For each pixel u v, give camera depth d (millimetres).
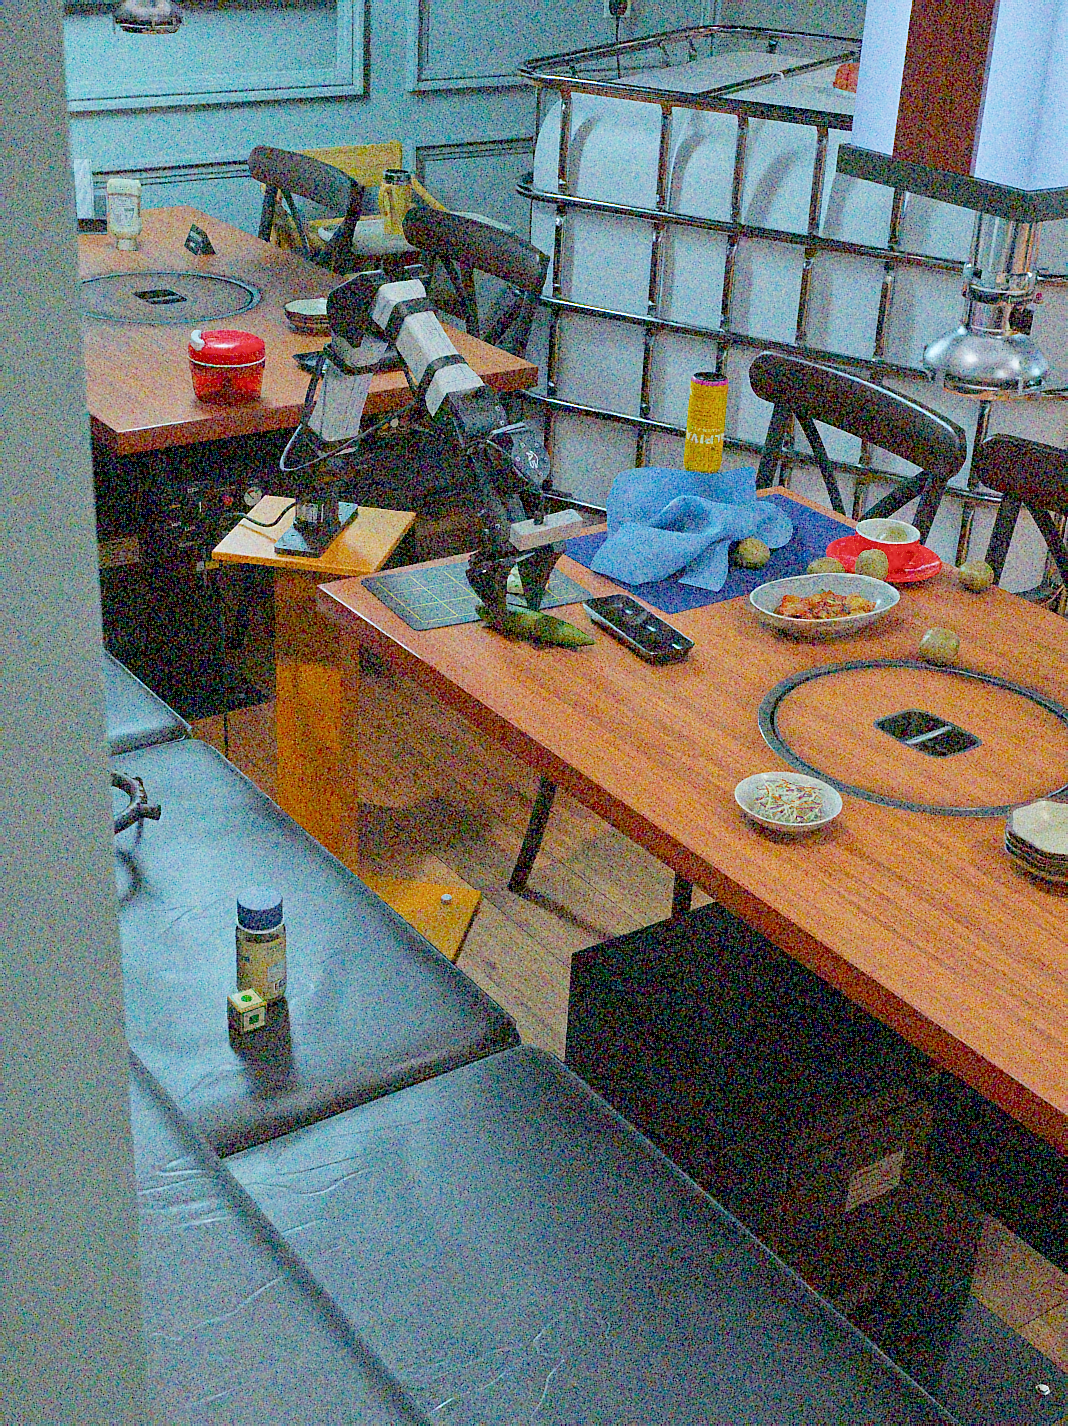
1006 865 1982
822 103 3764
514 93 5044
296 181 4339
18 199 658
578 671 2350
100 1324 895
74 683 748
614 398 3936
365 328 2492
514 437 2315
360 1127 1984
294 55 4639
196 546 3305
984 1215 2385
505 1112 2015
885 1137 2172
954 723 2273
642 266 3791
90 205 4229
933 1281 2374
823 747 2202
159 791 2586
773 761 2163
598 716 2243
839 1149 2126
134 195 4070
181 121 4540
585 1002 2340
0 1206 831
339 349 2541
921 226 3479
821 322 3646
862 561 2585
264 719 3797
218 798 2581
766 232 3597
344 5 4653
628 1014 2265
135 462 3332
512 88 5034
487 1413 1650
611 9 5092
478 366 3482
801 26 5513
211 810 2548
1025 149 1786
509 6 4930
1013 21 1764
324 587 2544
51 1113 827
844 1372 1713
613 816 2085
